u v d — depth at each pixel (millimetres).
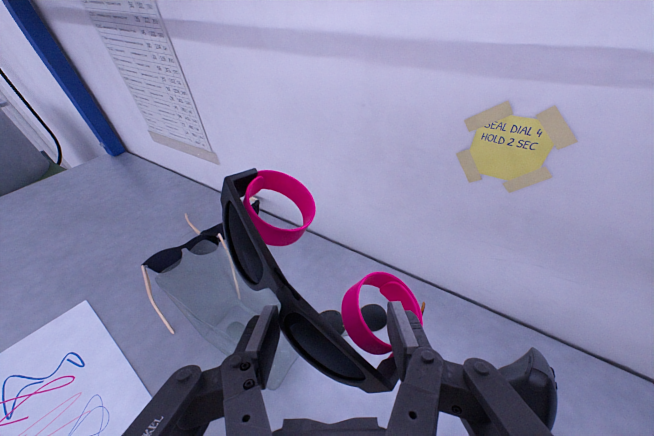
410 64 307
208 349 430
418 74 309
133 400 382
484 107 294
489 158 321
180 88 559
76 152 1283
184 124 634
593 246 322
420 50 294
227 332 448
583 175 285
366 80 345
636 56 220
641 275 314
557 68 247
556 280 373
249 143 551
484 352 411
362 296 488
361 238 544
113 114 813
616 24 216
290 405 371
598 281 344
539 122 275
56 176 815
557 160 288
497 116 291
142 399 383
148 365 416
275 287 131
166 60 529
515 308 441
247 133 535
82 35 638
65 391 395
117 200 721
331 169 473
